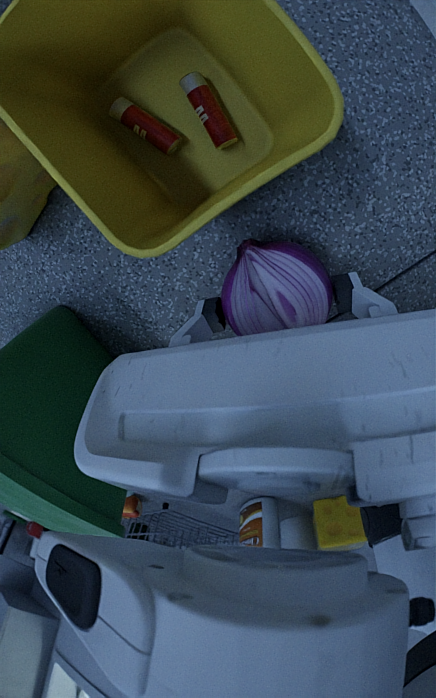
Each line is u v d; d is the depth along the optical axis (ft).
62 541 0.214
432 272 0.540
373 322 0.309
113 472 0.271
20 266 0.605
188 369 0.378
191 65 0.320
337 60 0.290
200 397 0.338
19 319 0.721
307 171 0.447
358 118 0.360
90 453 0.306
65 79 0.260
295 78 0.199
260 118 0.381
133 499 1.490
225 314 0.489
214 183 0.472
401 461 0.197
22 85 0.199
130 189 0.365
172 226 0.373
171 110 0.380
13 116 0.184
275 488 0.250
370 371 0.270
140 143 0.422
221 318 0.526
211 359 0.373
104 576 0.172
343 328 0.321
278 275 0.447
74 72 0.260
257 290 0.476
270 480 0.244
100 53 0.251
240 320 0.467
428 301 0.592
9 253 0.579
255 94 0.320
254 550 0.270
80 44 0.207
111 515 0.515
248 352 0.356
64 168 0.242
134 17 0.206
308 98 0.214
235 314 0.460
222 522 1.805
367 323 0.312
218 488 0.343
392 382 0.250
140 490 0.301
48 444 0.460
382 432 0.230
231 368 0.350
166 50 0.298
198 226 0.272
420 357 0.252
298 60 0.166
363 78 0.304
